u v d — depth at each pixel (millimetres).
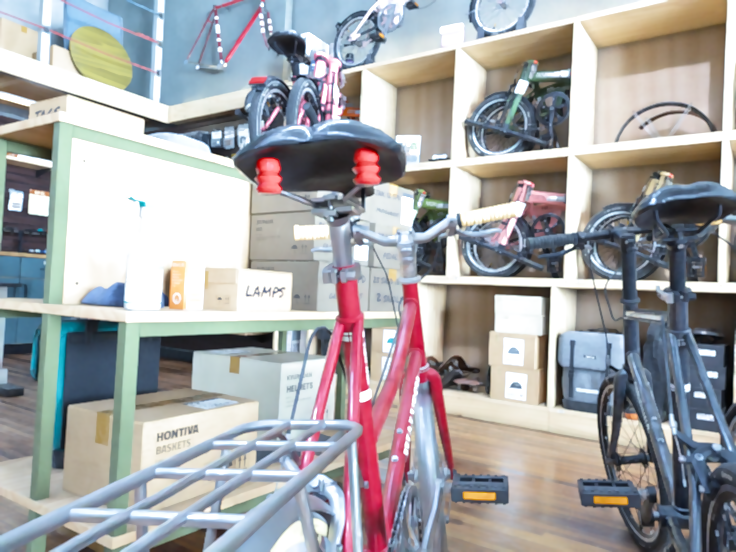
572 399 2914
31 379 3797
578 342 2898
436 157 3444
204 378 2071
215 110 4837
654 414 1299
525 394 3041
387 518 892
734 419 1597
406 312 1186
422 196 3524
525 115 3237
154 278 1253
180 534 1279
